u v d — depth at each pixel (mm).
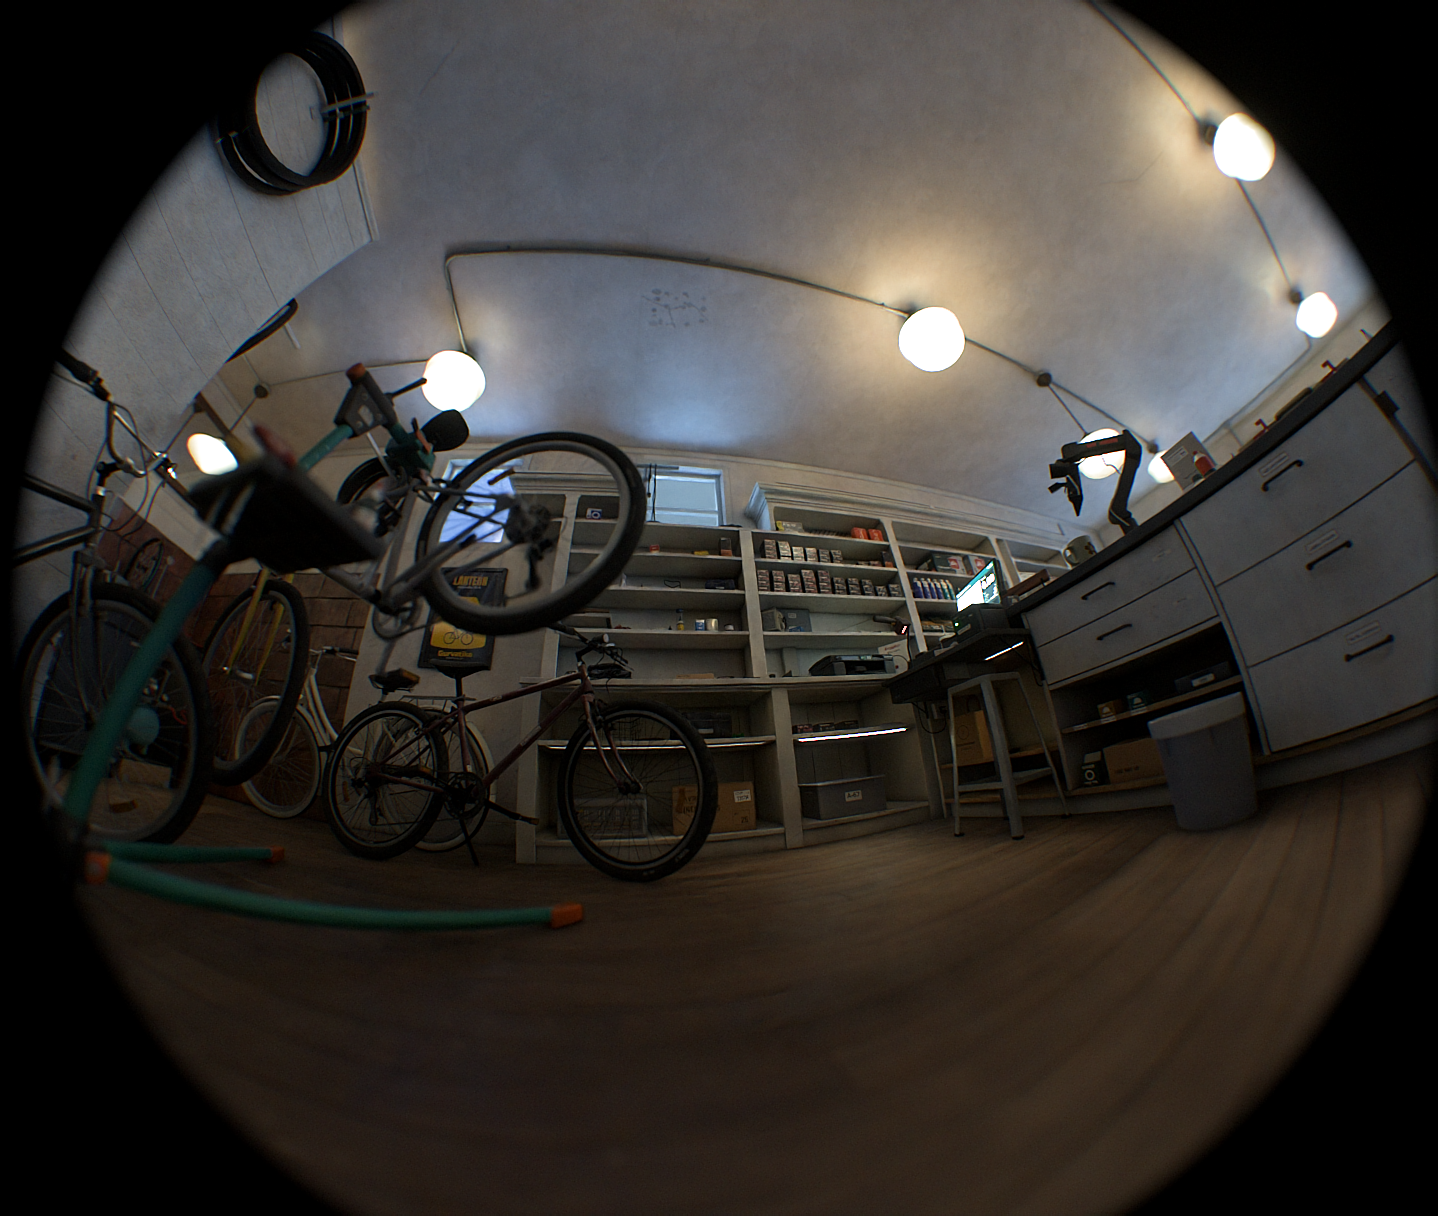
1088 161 952
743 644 2501
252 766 596
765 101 1013
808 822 1743
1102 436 1932
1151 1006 181
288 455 358
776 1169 142
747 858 1488
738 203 1505
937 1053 253
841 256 1787
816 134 1159
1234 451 2510
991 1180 87
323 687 1760
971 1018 295
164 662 1168
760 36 715
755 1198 114
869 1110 196
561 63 734
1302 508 418
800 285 1967
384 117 672
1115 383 2367
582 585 857
